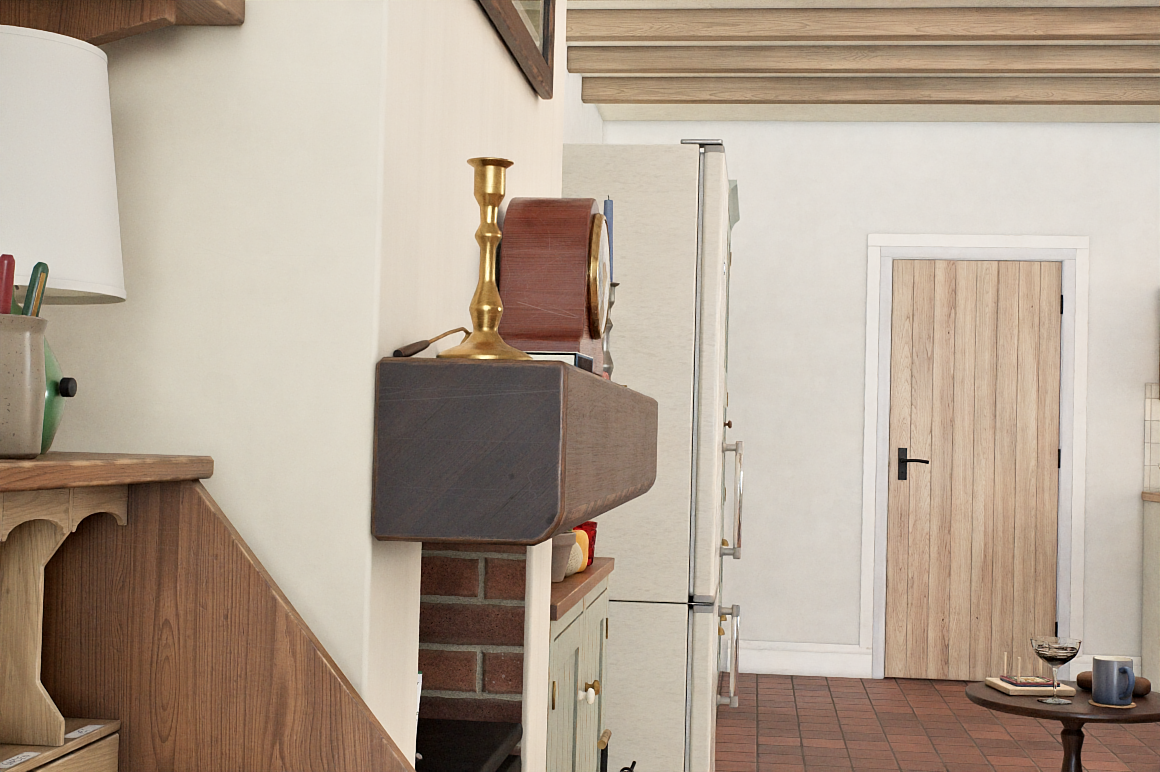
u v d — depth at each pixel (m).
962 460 7.247
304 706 1.335
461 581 2.507
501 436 1.415
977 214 7.276
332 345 1.446
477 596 2.503
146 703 1.351
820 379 7.332
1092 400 7.188
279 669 1.339
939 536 7.246
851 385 7.315
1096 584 7.157
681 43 5.986
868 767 5.251
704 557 3.920
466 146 1.852
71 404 1.473
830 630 7.286
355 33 1.454
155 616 1.353
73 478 1.094
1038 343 7.226
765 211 7.389
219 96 1.467
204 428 1.457
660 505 3.937
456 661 2.503
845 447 7.308
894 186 7.325
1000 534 7.215
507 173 2.154
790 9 5.454
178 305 1.464
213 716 1.344
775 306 7.368
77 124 1.220
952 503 7.245
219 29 1.469
